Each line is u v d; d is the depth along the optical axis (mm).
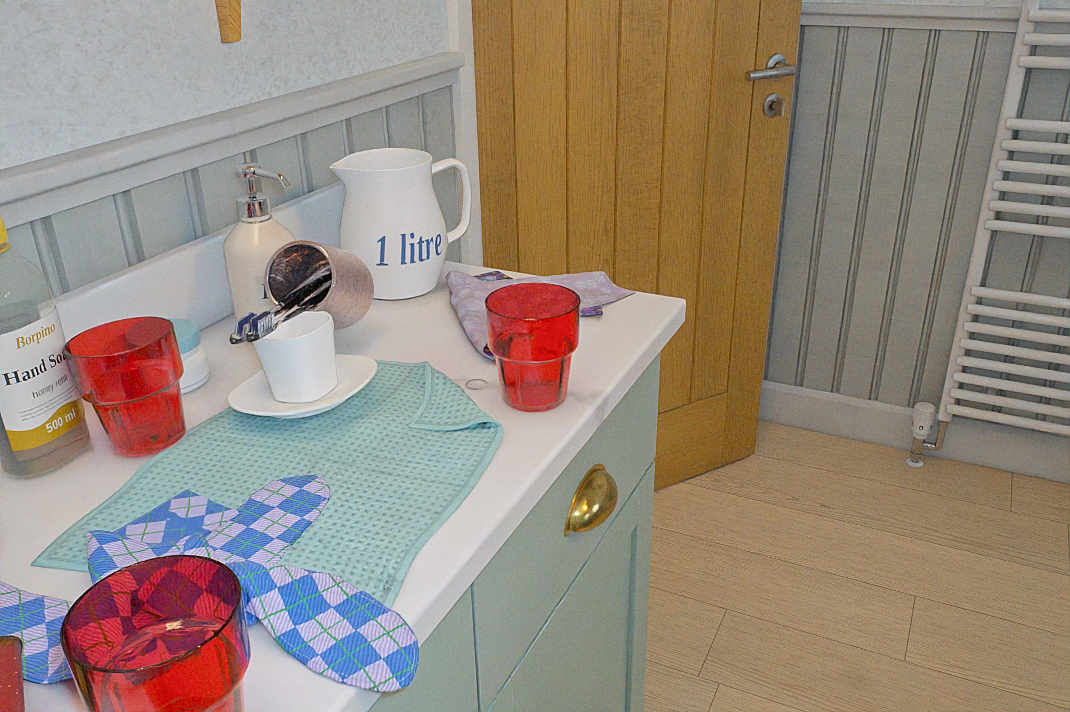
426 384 830
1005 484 2144
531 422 782
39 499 692
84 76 848
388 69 1248
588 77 1621
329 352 785
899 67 1944
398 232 983
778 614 1766
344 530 649
